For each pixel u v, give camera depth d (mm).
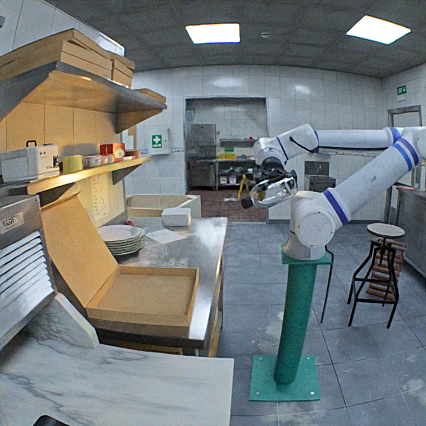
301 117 4350
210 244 1430
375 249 1858
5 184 752
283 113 4367
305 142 983
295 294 1311
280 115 4381
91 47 743
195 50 3445
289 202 4741
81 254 893
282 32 2661
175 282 1033
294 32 2617
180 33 2758
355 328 1939
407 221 2766
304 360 1661
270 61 3944
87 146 1451
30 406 401
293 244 1258
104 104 1299
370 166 967
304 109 4308
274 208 4794
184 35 2833
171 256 1284
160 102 1587
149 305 875
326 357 1672
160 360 627
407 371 1328
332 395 1319
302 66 4065
